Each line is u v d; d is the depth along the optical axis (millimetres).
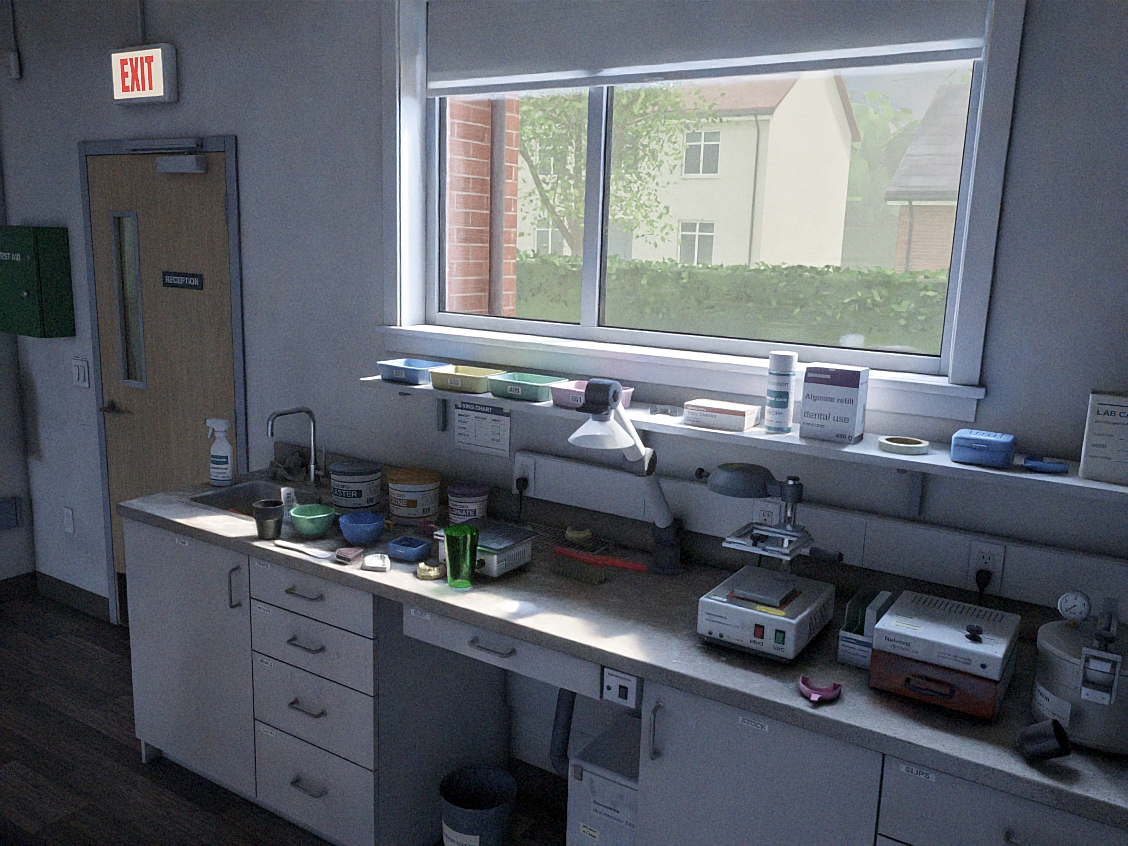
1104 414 1835
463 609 2197
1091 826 1540
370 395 3148
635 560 2550
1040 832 1585
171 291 3630
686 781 1953
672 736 1956
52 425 4260
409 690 2562
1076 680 1640
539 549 2614
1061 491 1833
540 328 2872
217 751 2857
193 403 3659
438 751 2712
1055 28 1932
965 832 1653
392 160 2926
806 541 2014
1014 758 1622
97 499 4150
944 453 2057
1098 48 1898
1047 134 1967
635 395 2594
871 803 1740
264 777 2747
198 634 2822
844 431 2124
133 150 3587
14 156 4099
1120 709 1611
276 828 2812
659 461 2583
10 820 2818
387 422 3124
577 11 2623
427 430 3032
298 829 2810
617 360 2595
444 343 2924
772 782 1845
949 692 1737
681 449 2541
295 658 2591
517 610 2182
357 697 2475
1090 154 1931
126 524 2945
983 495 2139
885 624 1834
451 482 2983
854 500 2303
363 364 3145
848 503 2312
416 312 3075
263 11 3153
